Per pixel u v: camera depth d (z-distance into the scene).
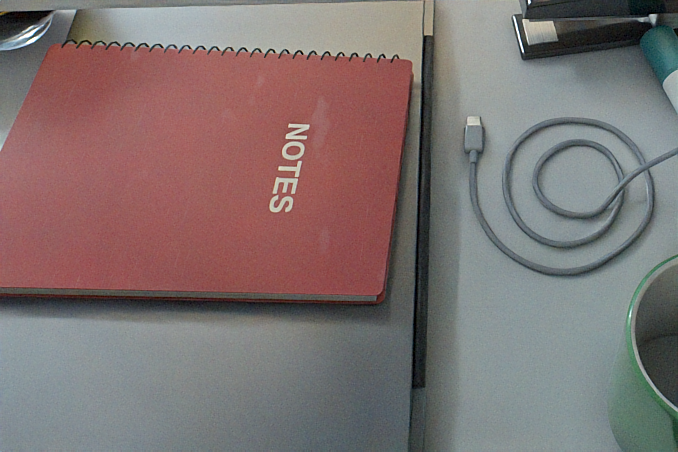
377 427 0.407
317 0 0.094
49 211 0.445
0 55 0.538
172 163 0.469
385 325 0.437
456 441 0.424
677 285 0.412
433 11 0.579
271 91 0.504
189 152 0.474
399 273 0.455
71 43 0.526
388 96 0.510
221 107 0.494
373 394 0.416
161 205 0.453
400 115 0.502
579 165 0.529
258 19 0.551
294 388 0.414
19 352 0.412
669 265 0.389
